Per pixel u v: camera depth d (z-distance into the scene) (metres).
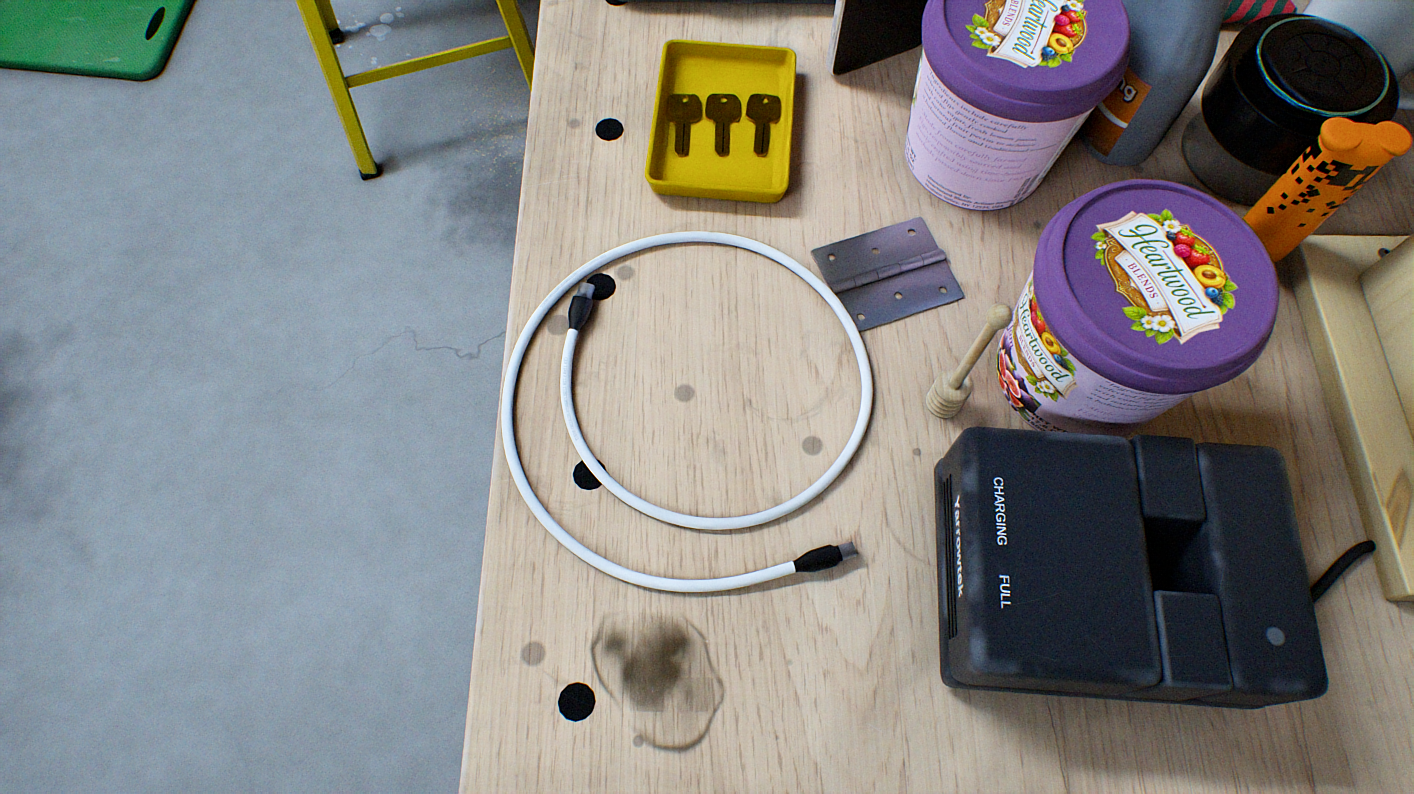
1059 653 0.398
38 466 1.433
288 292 1.569
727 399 0.519
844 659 0.461
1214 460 0.436
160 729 1.280
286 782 1.255
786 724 0.448
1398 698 0.458
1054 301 0.426
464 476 1.439
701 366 0.527
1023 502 0.426
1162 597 0.409
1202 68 0.513
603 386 0.521
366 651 1.328
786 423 0.513
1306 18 0.536
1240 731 0.451
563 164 0.583
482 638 0.462
